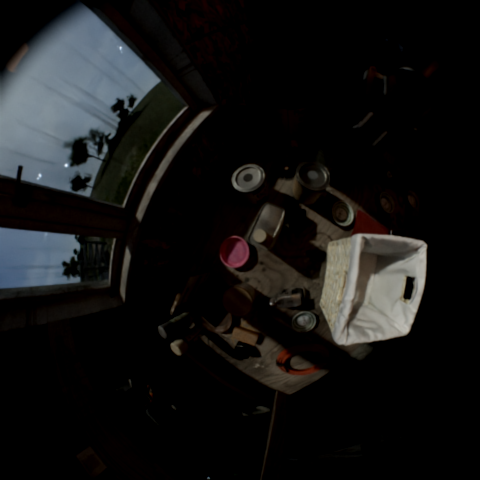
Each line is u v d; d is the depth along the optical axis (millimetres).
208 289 511
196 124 301
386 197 248
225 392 439
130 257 372
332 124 240
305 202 372
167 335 347
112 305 366
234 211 490
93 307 275
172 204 446
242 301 370
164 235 494
